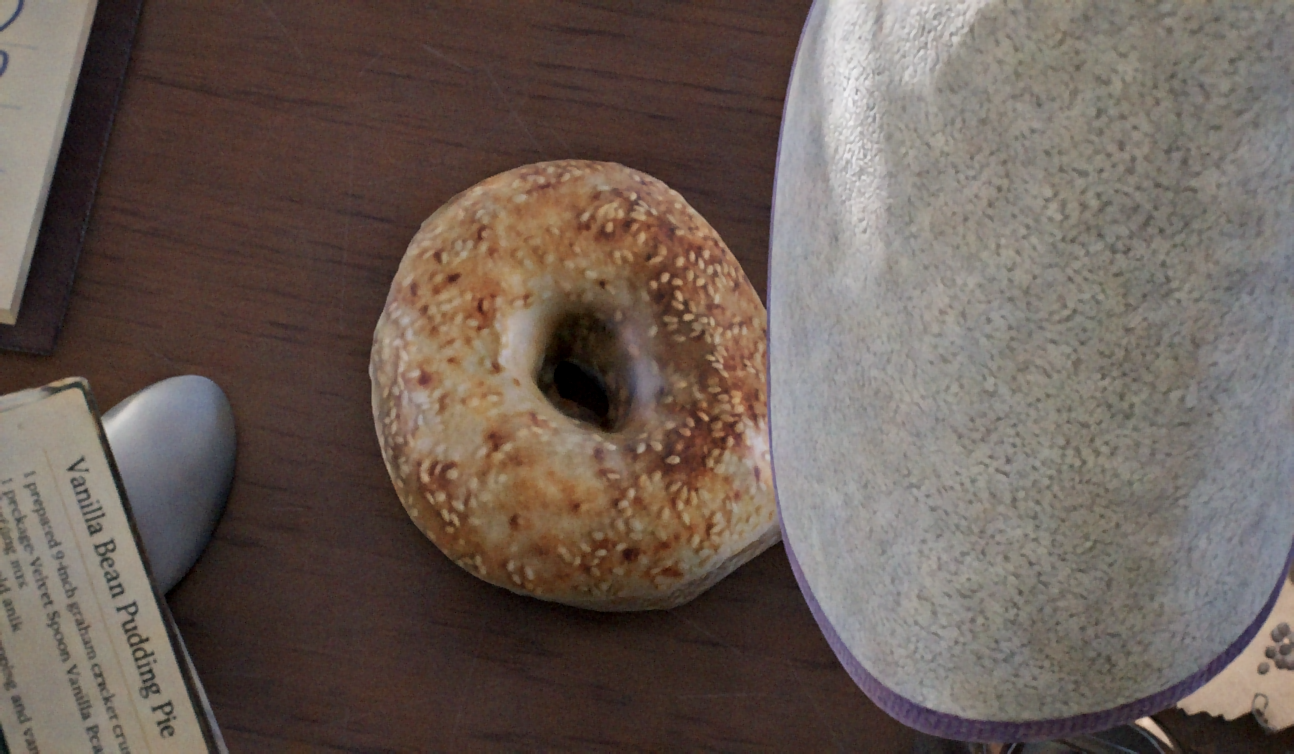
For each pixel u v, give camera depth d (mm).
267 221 584
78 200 579
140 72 596
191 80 596
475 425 531
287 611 550
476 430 530
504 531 526
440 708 543
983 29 329
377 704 543
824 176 388
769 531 542
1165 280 336
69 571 450
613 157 595
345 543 556
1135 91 318
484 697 545
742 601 556
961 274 352
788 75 606
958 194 346
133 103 593
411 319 543
